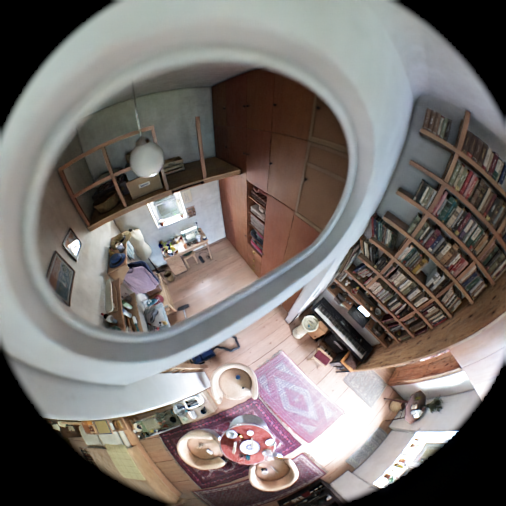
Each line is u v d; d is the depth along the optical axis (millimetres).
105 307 1056
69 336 185
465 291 497
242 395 1592
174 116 1887
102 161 1553
